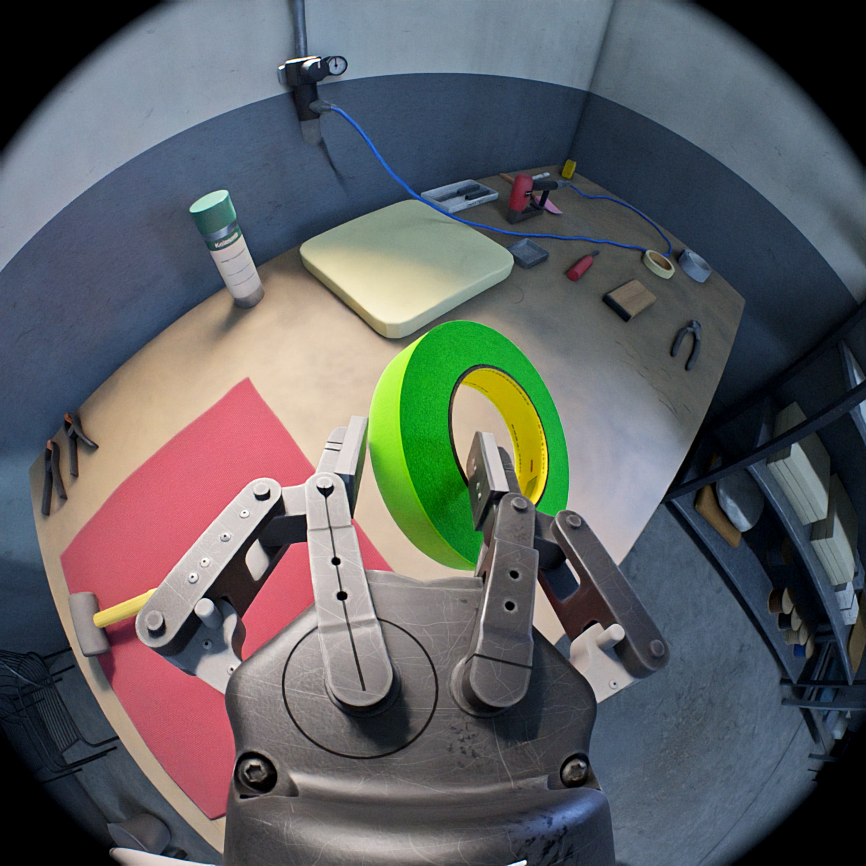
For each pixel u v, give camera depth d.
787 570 1.070
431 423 0.135
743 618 1.118
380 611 0.069
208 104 0.282
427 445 0.131
